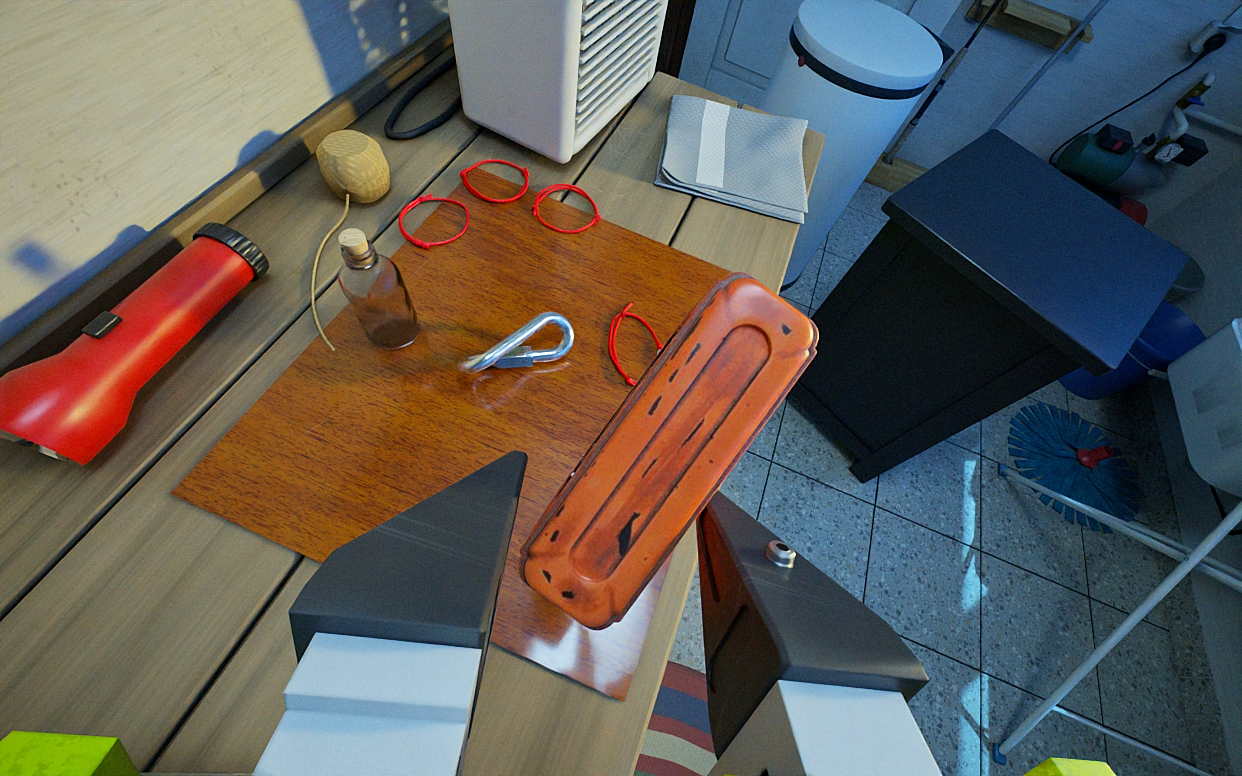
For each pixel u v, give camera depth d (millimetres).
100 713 254
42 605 271
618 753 281
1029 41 1554
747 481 1271
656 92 610
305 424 341
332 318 386
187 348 356
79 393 283
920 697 1086
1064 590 1265
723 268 478
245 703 265
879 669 79
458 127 519
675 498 109
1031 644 1183
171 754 251
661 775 939
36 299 327
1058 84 1611
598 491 109
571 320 420
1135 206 1670
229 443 327
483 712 280
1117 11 1433
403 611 68
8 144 286
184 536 298
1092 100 1612
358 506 321
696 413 110
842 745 71
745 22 1672
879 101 1058
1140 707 1152
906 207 842
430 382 371
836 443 1370
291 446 332
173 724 258
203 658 271
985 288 805
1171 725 1144
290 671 275
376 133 495
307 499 318
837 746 71
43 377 276
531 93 448
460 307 408
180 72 352
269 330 373
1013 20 1513
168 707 259
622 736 285
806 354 111
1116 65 1525
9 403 265
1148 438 1507
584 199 497
